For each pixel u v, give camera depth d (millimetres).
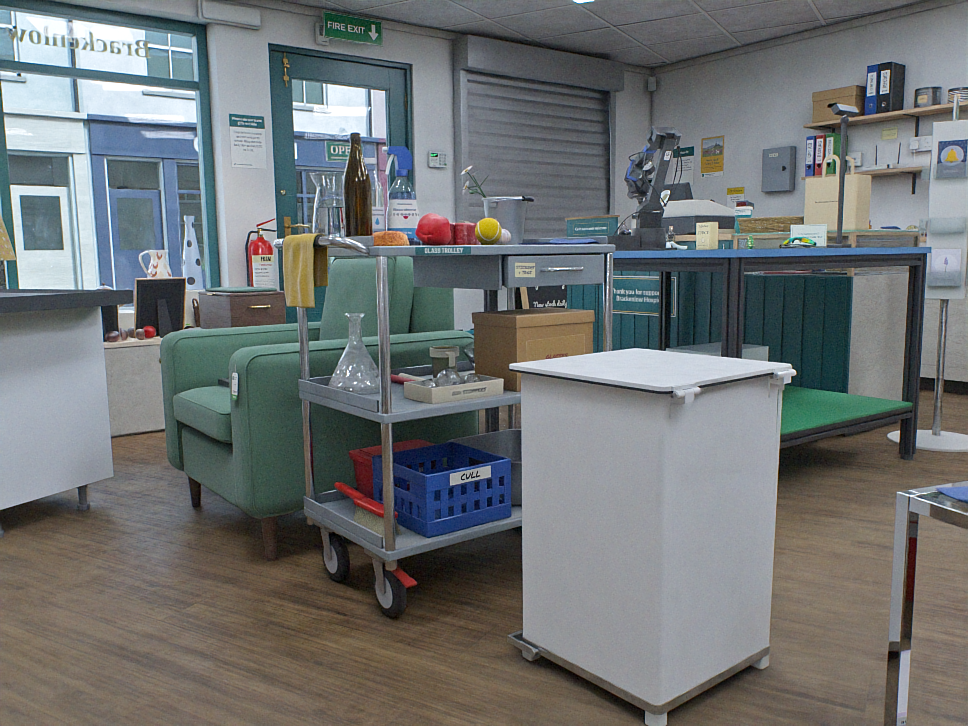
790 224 3807
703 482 1468
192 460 2603
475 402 1918
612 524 1488
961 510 1230
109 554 2361
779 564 2215
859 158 5351
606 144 6416
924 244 4771
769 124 5881
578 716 1503
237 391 2173
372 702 1560
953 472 3094
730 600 1560
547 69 5808
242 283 4809
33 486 2585
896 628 1347
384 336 1756
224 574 2200
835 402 3268
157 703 1567
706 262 2618
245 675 1667
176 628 1883
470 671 1671
